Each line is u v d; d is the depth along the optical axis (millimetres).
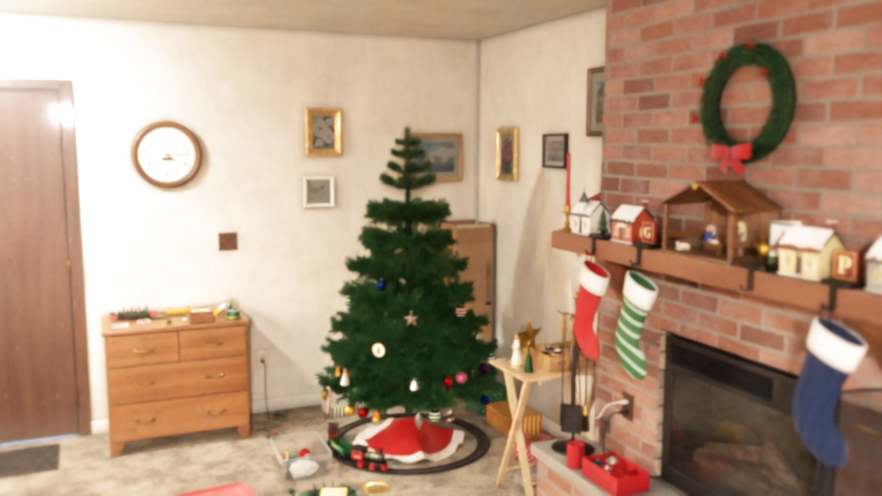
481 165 5505
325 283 5225
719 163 2801
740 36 2679
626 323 2908
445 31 5007
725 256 2604
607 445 3521
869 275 2054
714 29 2793
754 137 2573
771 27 2555
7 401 4584
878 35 2212
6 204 4458
